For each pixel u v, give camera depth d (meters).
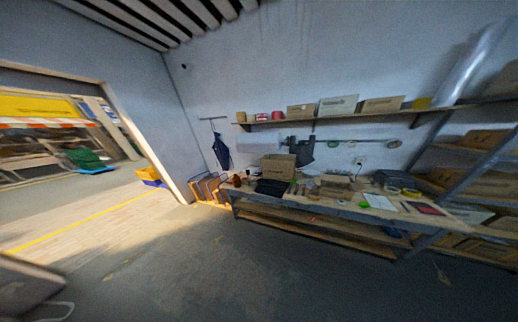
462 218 0.902
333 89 1.032
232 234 1.414
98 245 1.371
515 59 0.625
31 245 1.421
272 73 1.124
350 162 1.313
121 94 1.159
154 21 0.986
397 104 0.792
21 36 0.743
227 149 1.853
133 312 0.843
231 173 2.148
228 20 1.016
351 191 0.871
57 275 1.052
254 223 1.555
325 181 1.070
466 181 0.718
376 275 0.967
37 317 0.845
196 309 0.840
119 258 1.215
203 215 1.753
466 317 0.743
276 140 1.154
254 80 1.210
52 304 0.907
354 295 0.863
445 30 0.709
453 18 0.681
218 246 1.279
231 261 1.129
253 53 1.093
